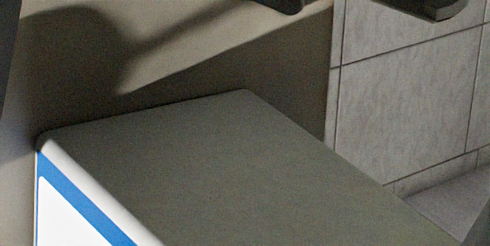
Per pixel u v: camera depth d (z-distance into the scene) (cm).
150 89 38.8
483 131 205.7
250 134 38.4
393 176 193.3
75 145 35.9
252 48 41.2
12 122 35.7
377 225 34.7
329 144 179.1
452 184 203.7
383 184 192.5
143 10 37.3
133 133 37.2
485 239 13.9
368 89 180.1
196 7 38.7
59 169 35.4
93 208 34.0
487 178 206.8
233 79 41.2
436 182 202.3
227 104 40.1
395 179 194.1
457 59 192.2
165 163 35.9
